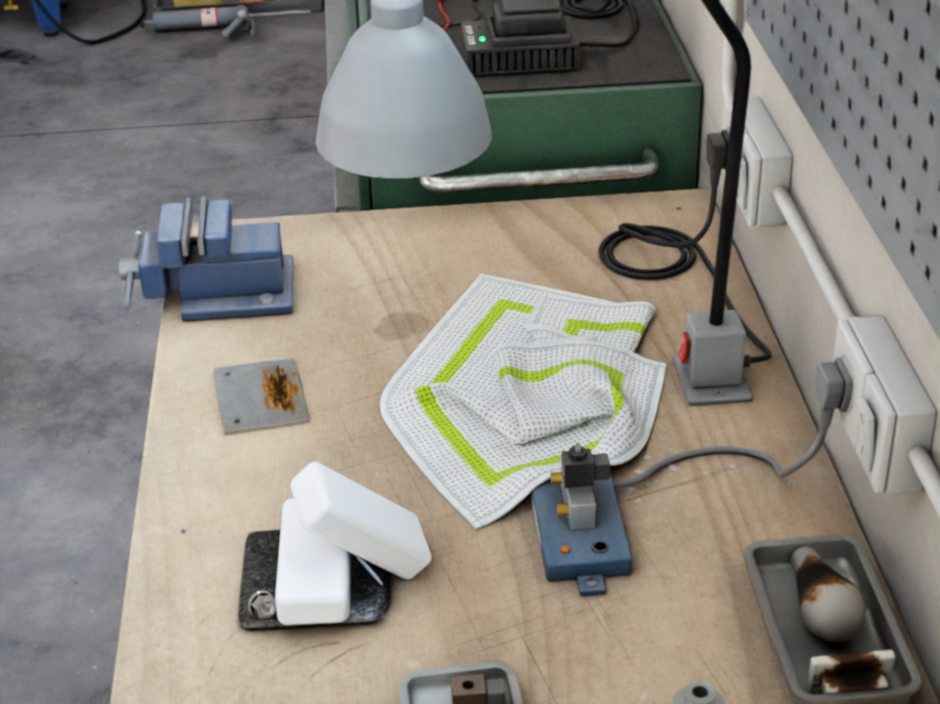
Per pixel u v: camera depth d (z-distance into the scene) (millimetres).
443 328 1808
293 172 3970
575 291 1873
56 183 3955
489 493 1556
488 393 1700
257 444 1641
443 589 1452
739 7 1856
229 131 4173
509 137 2087
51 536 2830
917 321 1323
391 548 1424
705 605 1425
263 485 1584
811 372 1661
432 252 1956
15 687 2523
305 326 1824
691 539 1501
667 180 2145
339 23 2450
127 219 3791
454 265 1929
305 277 1914
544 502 1517
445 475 1586
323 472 1404
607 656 1376
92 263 3624
